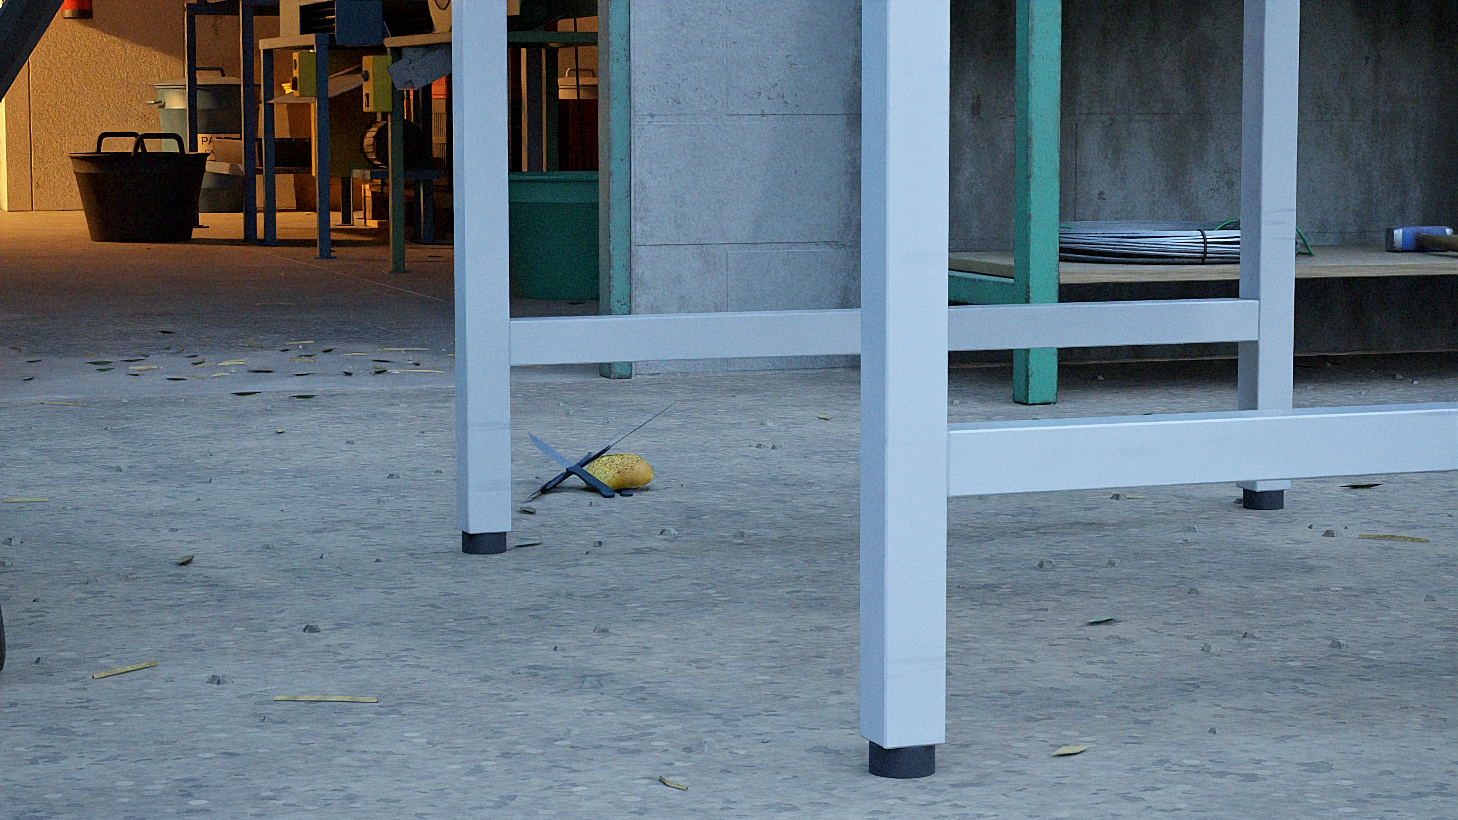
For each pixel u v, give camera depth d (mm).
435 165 9263
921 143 1830
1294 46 3045
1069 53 4747
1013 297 4180
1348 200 4942
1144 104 4799
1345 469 1959
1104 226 4614
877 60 1832
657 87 4524
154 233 8945
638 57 4509
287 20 8614
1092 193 4784
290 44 8270
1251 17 3054
